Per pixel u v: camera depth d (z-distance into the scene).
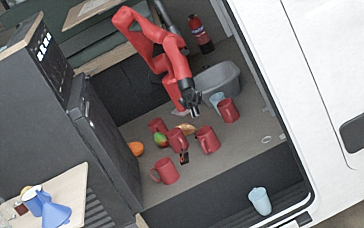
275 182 2.376
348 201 2.172
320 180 2.091
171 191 2.388
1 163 2.050
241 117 2.673
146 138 2.978
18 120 1.994
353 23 1.835
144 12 3.159
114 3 2.787
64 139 2.043
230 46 3.592
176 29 3.137
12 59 1.906
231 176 2.339
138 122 3.220
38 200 1.826
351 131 1.987
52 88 1.996
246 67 3.170
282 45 1.842
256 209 2.297
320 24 1.821
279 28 1.817
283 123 2.000
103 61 3.072
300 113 1.952
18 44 1.888
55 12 3.478
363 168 2.102
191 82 2.418
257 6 1.782
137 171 2.493
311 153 2.027
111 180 2.165
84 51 3.086
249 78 3.020
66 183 1.984
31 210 1.840
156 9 3.605
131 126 3.217
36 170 2.078
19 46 1.891
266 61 1.858
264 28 1.812
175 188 2.394
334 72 1.897
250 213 2.368
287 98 1.922
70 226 1.696
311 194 2.168
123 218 2.200
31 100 1.971
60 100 2.023
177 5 3.647
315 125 1.980
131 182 2.268
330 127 1.992
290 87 1.907
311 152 2.025
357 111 1.972
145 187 2.524
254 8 1.784
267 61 1.858
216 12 3.701
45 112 1.994
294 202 2.288
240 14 1.786
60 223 1.723
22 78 1.936
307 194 2.291
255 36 1.819
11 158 2.047
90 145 2.091
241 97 2.863
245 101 2.801
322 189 2.115
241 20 1.810
